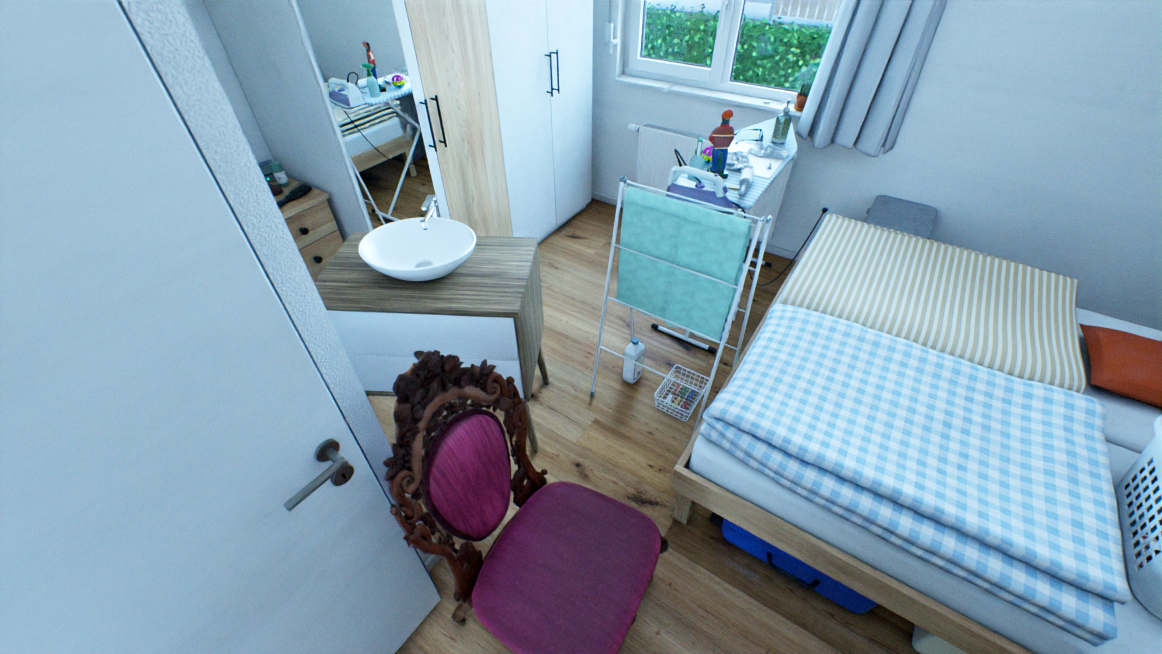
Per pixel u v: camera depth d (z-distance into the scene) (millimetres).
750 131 2656
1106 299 2477
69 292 605
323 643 1294
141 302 670
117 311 652
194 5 1888
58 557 709
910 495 1326
